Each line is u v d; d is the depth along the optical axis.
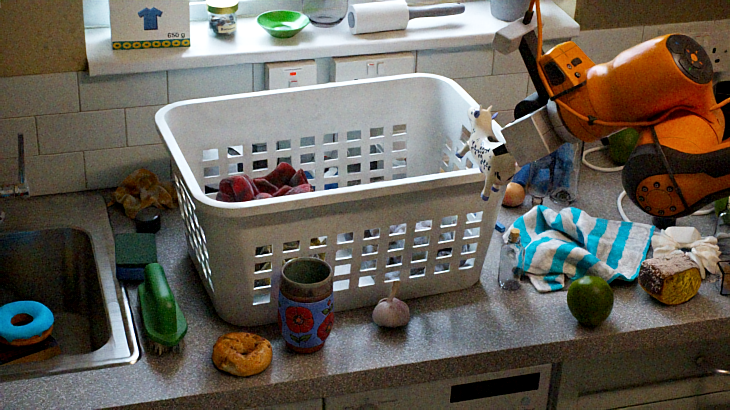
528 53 1.659
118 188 2.266
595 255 2.138
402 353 1.915
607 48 2.458
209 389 1.825
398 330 1.965
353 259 1.947
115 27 2.198
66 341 2.198
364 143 2.220
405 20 2.317
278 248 1.884
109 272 2.072
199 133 2.108
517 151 1.659
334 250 1.923
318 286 1.837
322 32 2.319
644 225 2.242
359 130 2.395
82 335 2.214
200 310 1.993
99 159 2.278
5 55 2.146
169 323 1.870
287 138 2.166
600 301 1.955
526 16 1.665
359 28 2.294
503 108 2.460
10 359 2.004
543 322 1.997
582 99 1.603
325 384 1.870
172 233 2.187
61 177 2.274
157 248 2.144
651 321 2.010
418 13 2.337
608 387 2.099
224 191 2.006
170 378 1.844
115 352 1.889
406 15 2.314
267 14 2.325
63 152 2.253
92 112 2.231
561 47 1.640
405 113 2.226
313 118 2.169
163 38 2.225
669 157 1.513
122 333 1.930
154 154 2.303
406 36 2.316
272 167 2.177
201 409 1.829
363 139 2.217
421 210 1.936
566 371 2.045
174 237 2.176
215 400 1.829
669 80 1.527
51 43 2.158
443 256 2.011
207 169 2.185
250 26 2.332
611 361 2.072
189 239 2.078
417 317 1.997
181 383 1.835
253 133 2.142
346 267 2.106
